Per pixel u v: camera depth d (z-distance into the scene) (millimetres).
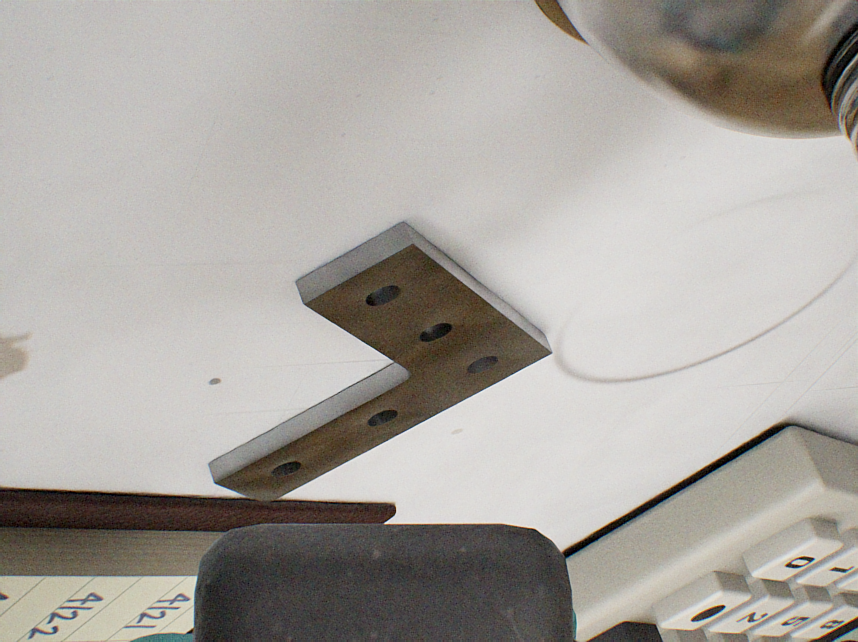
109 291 249
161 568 318
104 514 308
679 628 428
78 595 311
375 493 352
